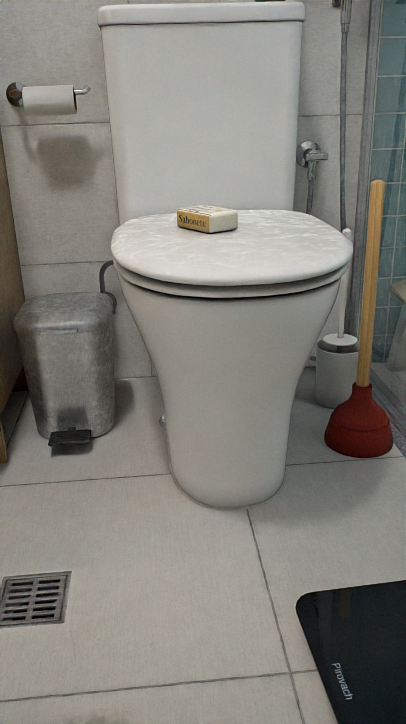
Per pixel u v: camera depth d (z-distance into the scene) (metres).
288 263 0.761
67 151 1.335
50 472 1.159
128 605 0.845
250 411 0.937
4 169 1.316
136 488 1.102
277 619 0.814
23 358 1.202
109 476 1.141
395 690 0.686
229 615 0.823
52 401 1.221
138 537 0.977
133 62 1.116
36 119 1.305
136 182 1.199
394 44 1.311
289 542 0.956
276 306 0.790
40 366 1.189
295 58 1.141
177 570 0.905
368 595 0.818
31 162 1.337
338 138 1.374
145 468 1.162
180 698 0.710
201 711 0.694
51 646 0.784
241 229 0.949
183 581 0.884
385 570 0.893
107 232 1.408
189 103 1.151
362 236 1.448
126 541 0.969
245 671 0.741
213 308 0.785
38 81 1.278
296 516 1.015
